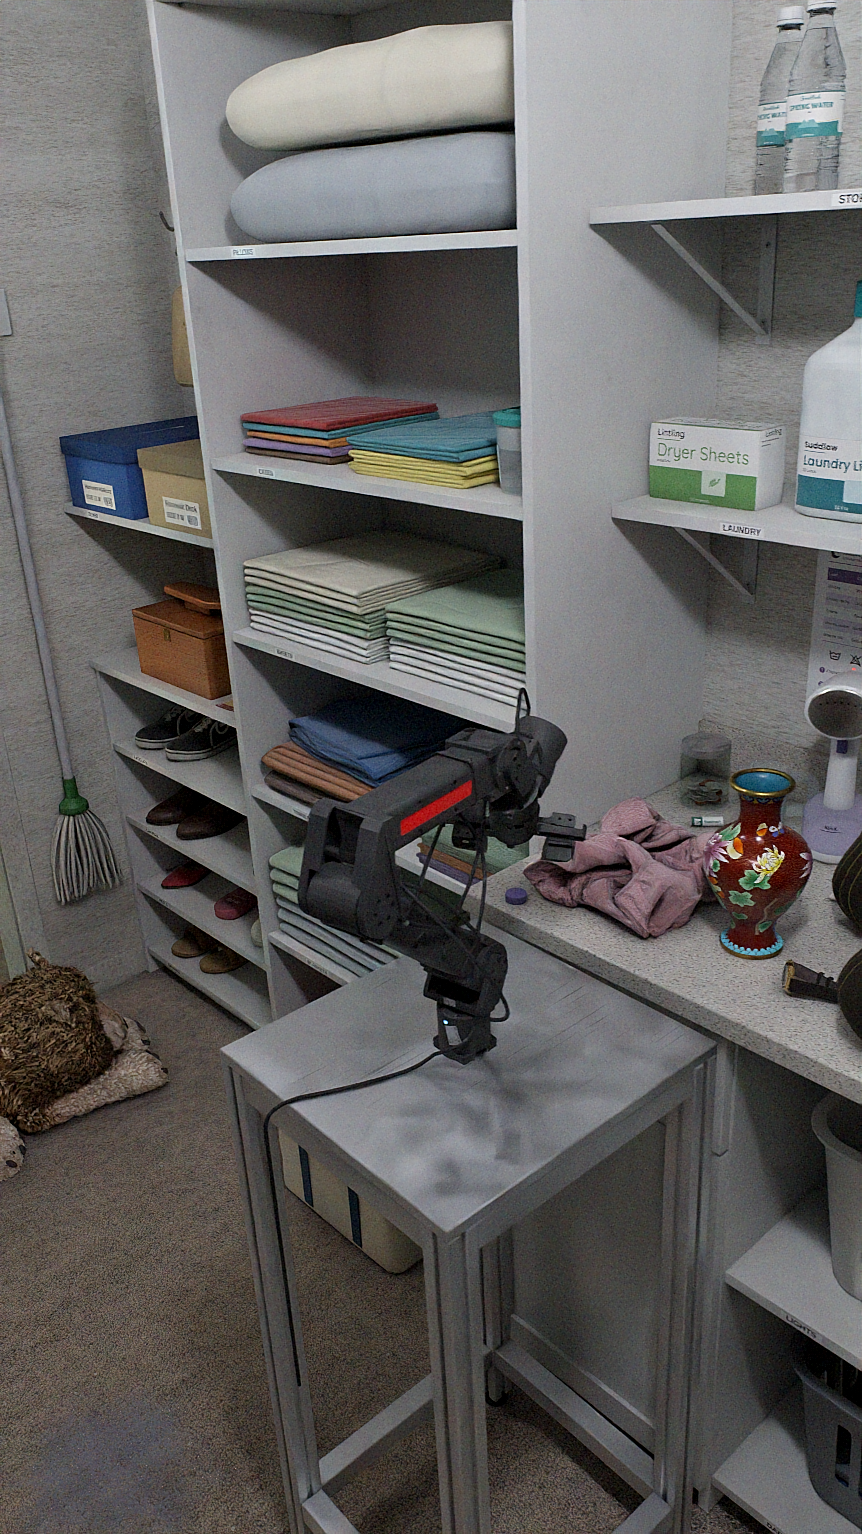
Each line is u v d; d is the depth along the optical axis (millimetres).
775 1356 1832
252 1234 1539
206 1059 2901
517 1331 2020
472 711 1848
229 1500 1879
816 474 1546
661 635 1894
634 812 1739
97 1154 2616
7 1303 2257
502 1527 1816
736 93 1656
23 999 2650
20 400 2633
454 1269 1178
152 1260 2333
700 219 1558
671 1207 1487
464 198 1589
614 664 1833
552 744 1379
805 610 1827
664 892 1555
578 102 1482
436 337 2199
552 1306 1932
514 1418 1981
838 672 1807
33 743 2873
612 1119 1291
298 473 1984
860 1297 1561
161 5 1889
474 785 1266
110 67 2572
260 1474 1916
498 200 1574
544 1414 1985
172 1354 2133
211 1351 2134
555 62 1441
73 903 3066
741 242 1718
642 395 1709
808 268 1658
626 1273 1760
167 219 2714
